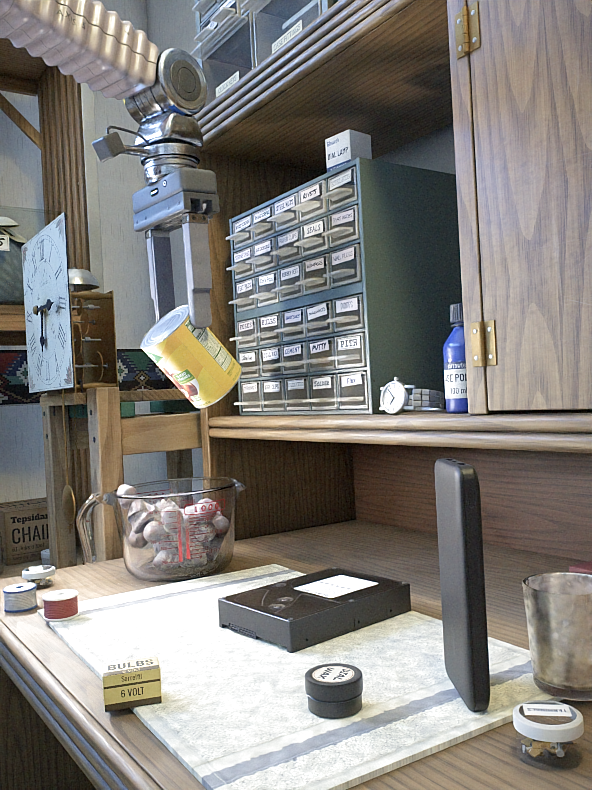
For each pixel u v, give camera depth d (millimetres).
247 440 1079
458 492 450
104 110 1811
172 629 653
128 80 786
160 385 1875
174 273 1812
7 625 706
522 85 567
